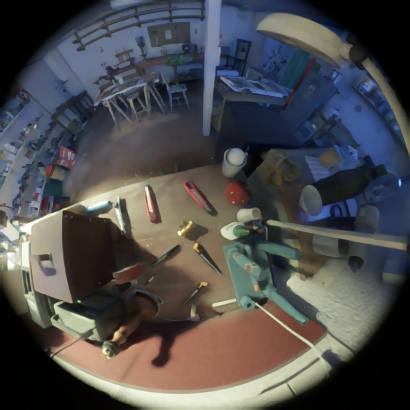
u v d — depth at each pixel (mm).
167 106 1857
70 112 1425
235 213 353
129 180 1330
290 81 962
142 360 85
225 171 358
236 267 284
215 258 310
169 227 337
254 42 1209
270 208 470
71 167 1404
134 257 302
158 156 1442
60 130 1276
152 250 312
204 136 1561
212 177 390
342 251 168
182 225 318
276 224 232
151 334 175
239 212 340
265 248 237
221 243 324
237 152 285
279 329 126
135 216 344
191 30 1040
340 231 84
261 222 289
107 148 1526
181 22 819
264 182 406
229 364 79
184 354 115
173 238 327
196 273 295
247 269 170
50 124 922
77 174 1374
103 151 1509
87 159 1471
